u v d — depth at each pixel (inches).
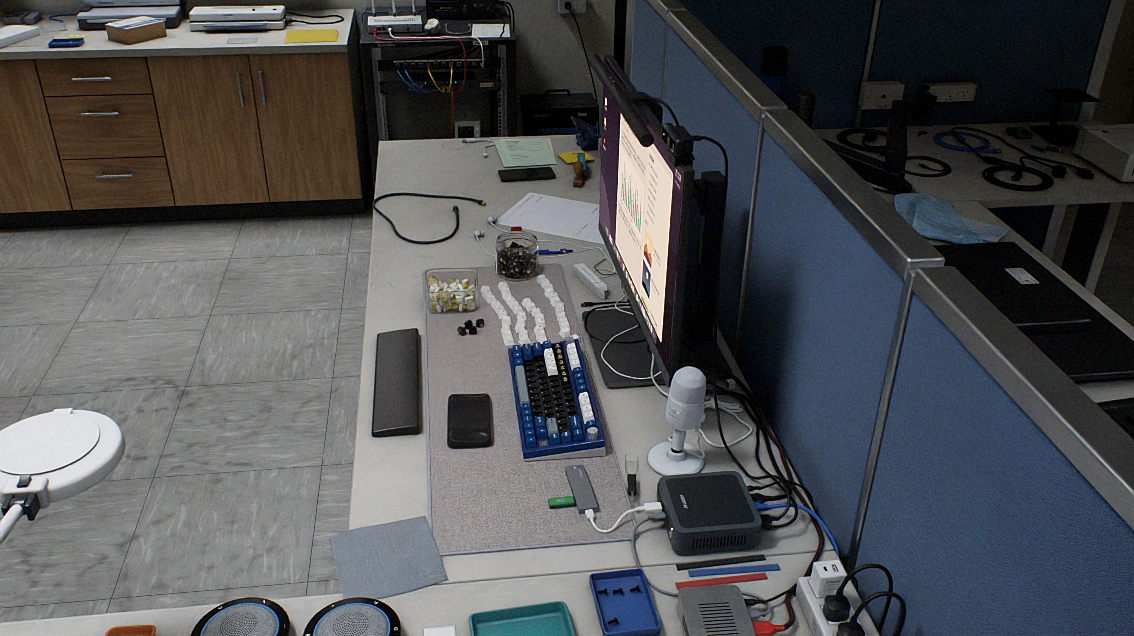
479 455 63.68
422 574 54.56
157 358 127.83
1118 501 33.89
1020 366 39.85
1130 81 196.91
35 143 152.63
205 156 157.09
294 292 143.58
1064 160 111.25
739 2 111.72
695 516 56.29
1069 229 165.71
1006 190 103.45
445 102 180.96
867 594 55.33
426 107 180.96
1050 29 118.19
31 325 134.64
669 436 65.87
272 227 162.69
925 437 47.55
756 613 51.54
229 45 149.07
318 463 109.62
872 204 53.86
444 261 87.74
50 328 134.02
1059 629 37.77
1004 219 130.54
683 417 60.21
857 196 54.80
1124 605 34.00
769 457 64.04
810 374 62.10
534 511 59.09
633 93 67.23
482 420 65.98
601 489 60.91
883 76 118.38
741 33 113.52
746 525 55.73
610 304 81.34
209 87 151.87
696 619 50.62
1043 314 75.99
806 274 61.82
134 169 156.64
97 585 93.43
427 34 154.35
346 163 160.68
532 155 110.32
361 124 172.08
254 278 147.18
